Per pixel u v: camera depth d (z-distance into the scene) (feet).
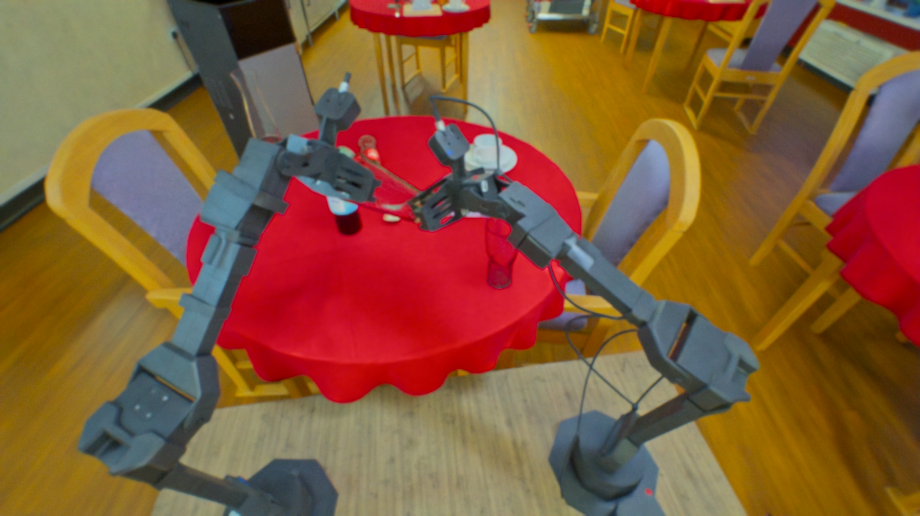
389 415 2.808
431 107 10.895
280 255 3.058
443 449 2.644
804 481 4.161
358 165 1.767
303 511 2.214
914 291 2.965
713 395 1.443
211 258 1.432
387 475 2.525
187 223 3.716
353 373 2.442
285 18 5.661
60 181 2.758
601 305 3.288
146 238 6.846
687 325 1.687
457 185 1.884
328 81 12.213
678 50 14.816
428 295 2.779
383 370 2.512
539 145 9.390
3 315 5.623
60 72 7.923
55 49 7.818
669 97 11.566
